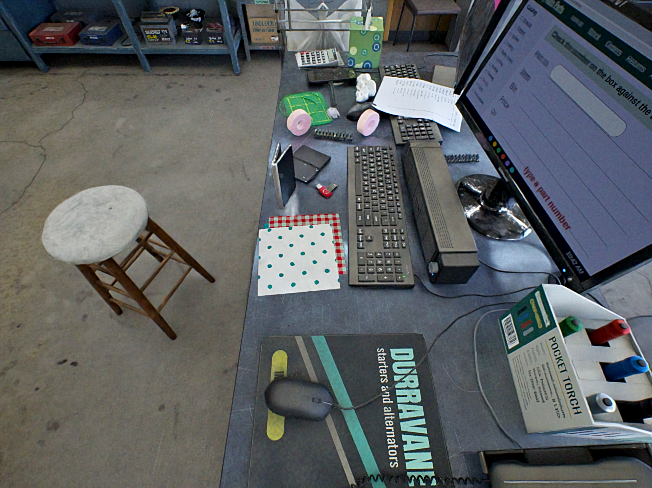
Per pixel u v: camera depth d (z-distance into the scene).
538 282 0.658
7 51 2.895
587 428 0.408
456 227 0.636
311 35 1.240
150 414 1.393
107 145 2.441
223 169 2.295
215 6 3.230
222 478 0.467
